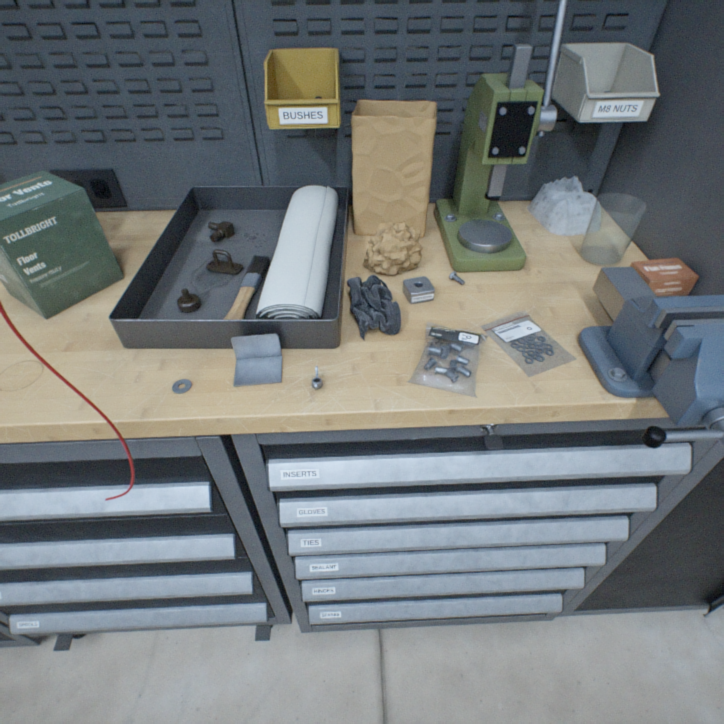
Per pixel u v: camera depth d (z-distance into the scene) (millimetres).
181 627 1123
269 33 715
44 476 635
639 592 1086
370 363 602
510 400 555
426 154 721
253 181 877
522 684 1139
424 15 707
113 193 877
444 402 553
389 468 629
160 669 1168
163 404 554
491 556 864
